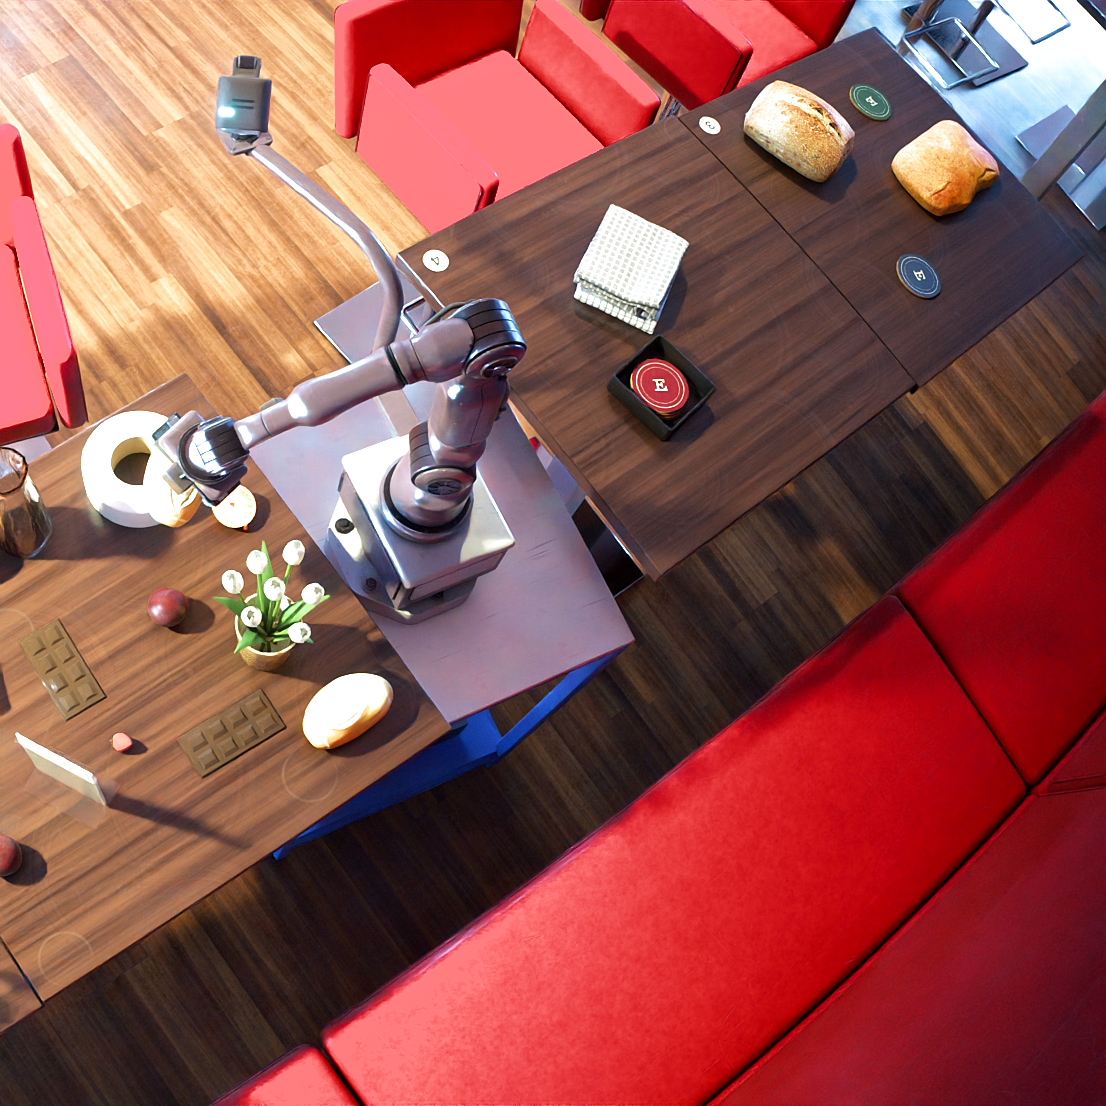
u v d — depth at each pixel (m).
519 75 2.221
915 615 2.074
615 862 1.915
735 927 1.886
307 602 1.423
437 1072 1.817
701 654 2.775
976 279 1.891
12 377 1.976
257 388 2.938
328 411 1.227
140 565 1.681
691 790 1.953
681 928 1.885
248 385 2.940
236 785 1.598
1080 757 1.931
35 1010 1.508
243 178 3.125
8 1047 2.485
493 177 1.951
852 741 1.985
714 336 1.821
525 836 2.644
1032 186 2.978
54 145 3.146
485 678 1.762
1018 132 3.359
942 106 2.019
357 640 1.659
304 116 3.196
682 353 1.809
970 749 1.985
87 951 1.531
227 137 1.497
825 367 1.815
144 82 3.221
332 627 1.663
